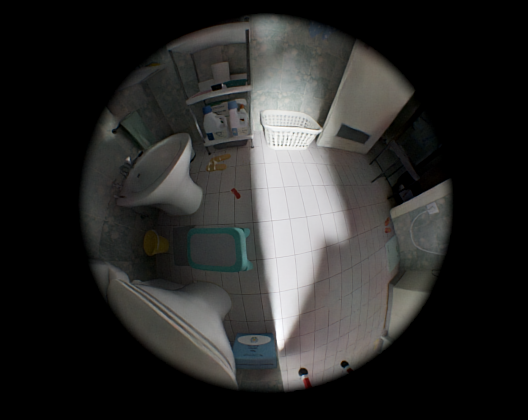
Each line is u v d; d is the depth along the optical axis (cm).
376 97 26.2
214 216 58.4
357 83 23.9
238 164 72.6
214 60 23.4
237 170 70.6
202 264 34.2
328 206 62.8
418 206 29.4
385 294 32.4
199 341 6.4
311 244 54.0
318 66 29.2
